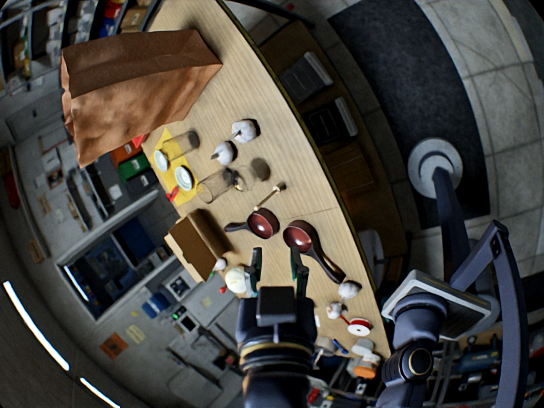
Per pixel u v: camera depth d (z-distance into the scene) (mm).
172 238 629
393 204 1030
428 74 729
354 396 1407
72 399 631
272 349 138
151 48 318
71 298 1853
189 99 507
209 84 485
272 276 769
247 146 526
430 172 910
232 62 416
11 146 1279
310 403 1990
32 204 1634
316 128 1031
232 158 549
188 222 757
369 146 962
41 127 1738
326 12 832
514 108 440
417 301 314
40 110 1500
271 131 464
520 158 525
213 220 801
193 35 403
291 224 540
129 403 1552
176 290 2858
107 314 2185
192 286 2947
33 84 992
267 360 136
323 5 809
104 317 2135
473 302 255
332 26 872
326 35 927
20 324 668
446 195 648
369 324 594
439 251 1161
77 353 1469
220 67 435
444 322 313
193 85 448
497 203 745
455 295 280
